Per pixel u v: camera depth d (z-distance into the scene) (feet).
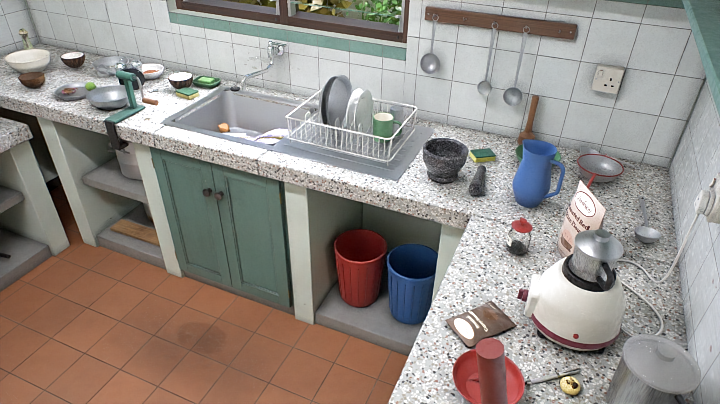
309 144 6.500
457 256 4.798
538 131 6.610
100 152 8.690
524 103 6.493
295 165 6.105
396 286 7.062
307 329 7.683
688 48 5.470
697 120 5.437
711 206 3.843
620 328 3.964
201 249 7.842
